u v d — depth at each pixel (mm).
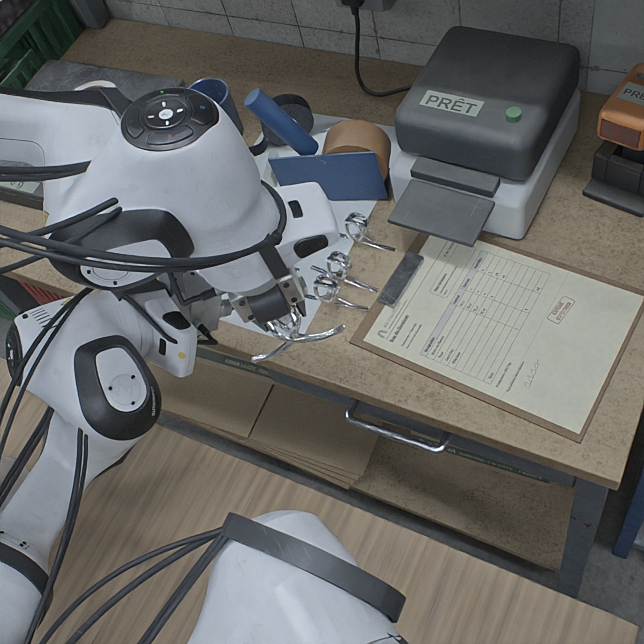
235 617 519
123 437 800
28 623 683
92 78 1396
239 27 1444
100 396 786
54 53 1731
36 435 781
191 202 581
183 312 905
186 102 568
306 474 1900
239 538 549
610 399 926
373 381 1005
